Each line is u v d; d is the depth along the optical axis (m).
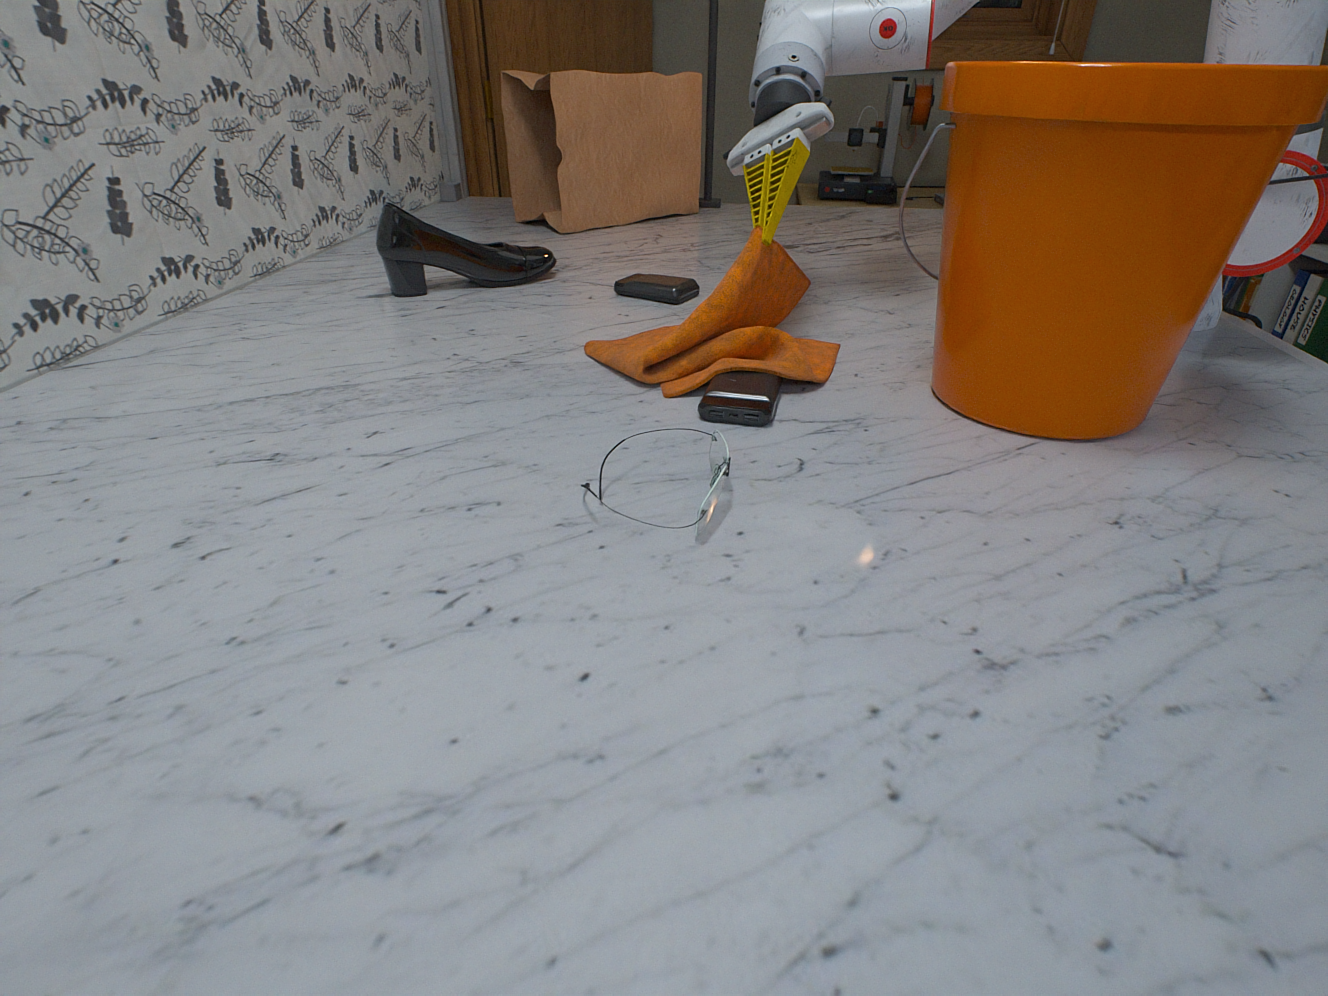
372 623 0.414
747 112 2.823
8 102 0.681
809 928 0.271
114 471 0.562
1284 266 1.954
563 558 0.471
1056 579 0.457
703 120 2.852
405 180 1.484
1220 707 0.367
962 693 0.373
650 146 1.412
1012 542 0.492
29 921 0.269
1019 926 0.272
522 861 0.292
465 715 0.357
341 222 1.257
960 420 0.662
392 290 0.985
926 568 0.466
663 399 0.695
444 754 0.336
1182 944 0.267
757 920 0.273
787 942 0.266
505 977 0.255
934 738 0.348
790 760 0.336
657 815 0.310
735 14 2.669
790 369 0.700
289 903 0.276
